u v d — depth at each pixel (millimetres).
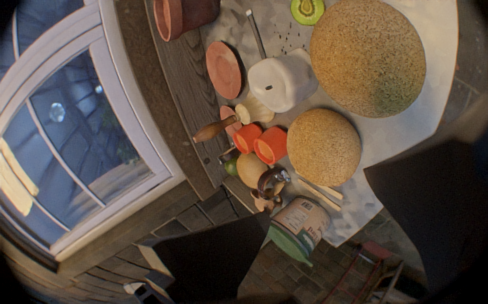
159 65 329
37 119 155
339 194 257
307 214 311
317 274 1384
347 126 164
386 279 917
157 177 582
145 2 207
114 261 430
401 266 734
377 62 72
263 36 213
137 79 306
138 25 238
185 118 434
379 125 145
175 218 622
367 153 177
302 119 197
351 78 97
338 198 264
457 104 234
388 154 148
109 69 309
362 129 169
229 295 51
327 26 90
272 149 267
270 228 329
